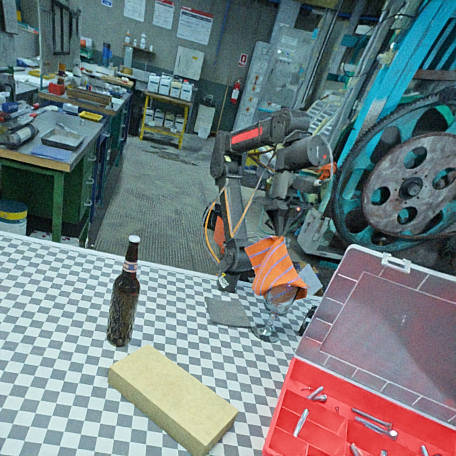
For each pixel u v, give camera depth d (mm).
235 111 9286
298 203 929
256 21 8433
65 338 823
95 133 2460
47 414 653
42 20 3177
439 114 3839
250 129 991
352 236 3917
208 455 654
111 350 822
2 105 2326
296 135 863
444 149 3435
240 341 955
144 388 693
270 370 885
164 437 665
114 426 661
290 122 868
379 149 3969
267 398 804
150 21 8406
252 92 8748
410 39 3246
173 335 915
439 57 3402
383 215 3720
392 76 3348
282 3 8141
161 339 892
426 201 3658
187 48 8224
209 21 8412
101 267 1114
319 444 705
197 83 8569
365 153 3505
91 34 8518
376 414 811
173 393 698
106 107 3473
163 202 4469
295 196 906
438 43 3329
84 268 1088
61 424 642
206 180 5751
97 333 860
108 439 637
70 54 4209
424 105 3320
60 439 618
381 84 3373
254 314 1080
